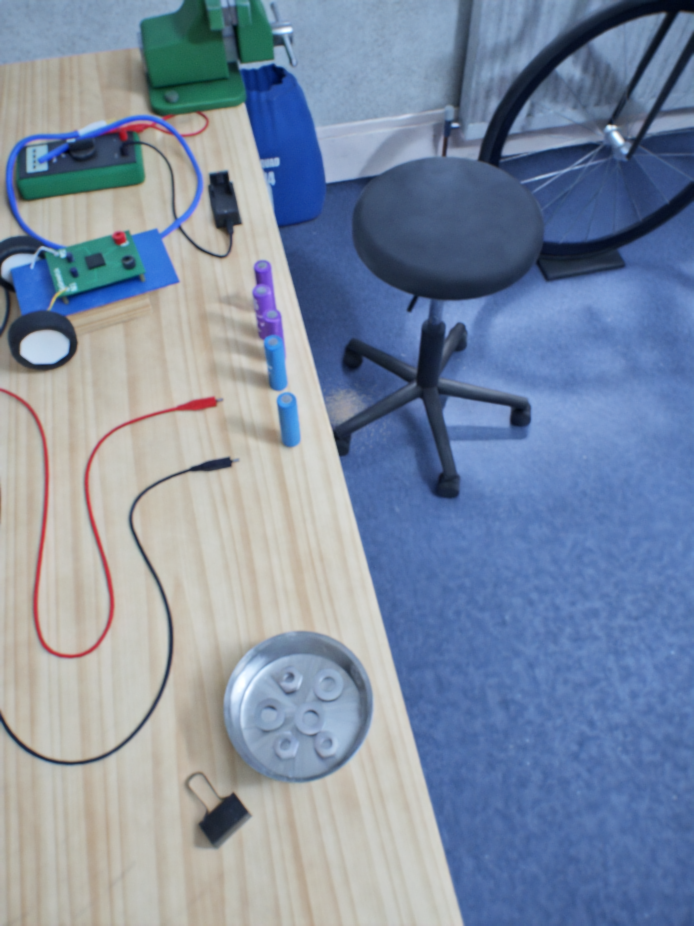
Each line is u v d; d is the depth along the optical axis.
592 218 1.891
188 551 0.663
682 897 1.208
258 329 0.786
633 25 1.913
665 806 1.281
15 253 0.783
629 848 1.247
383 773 0.561
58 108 1.029
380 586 1.504
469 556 1.538
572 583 1.504
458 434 1.703
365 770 0.563
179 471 0.701
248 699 0.580
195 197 0.913
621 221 2.088
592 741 1.339
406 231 1.243
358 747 0.533
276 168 1.923
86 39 1.742
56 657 0.612
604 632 1.448
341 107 2.025
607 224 2.082
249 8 0.938
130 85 1.057
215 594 0.640
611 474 1.642
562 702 1.377
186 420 0.740
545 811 1.278
